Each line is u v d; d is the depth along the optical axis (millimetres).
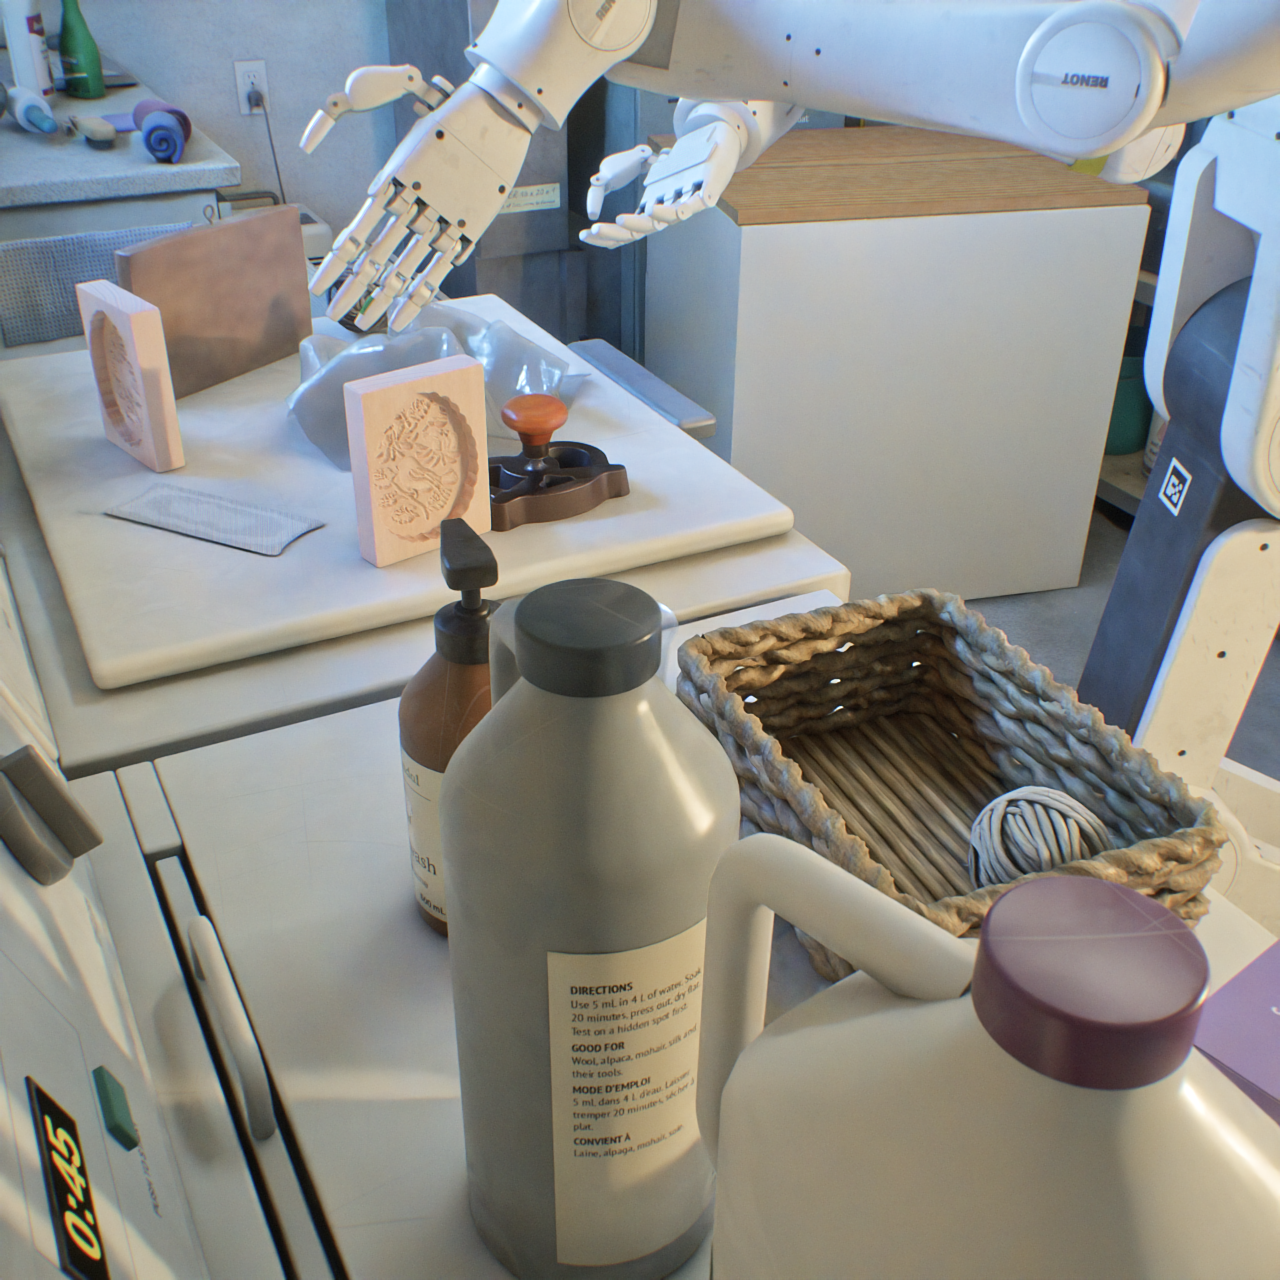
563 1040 436
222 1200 539
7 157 2079
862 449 2608
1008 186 2525
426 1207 538
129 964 645
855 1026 313
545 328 3265
